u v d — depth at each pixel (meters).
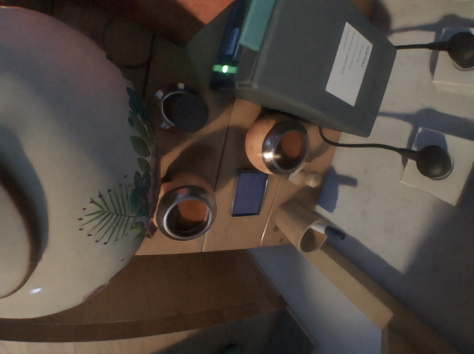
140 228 0.139
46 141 0.082
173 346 0.398
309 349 0.421
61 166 0.088
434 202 0.265
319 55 0.187
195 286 0.513
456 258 0.227
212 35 0.264
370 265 0.346
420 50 0.280
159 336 0.371
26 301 0.097
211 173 0.337
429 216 0.269
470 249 0.212
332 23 0.179
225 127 0.319
